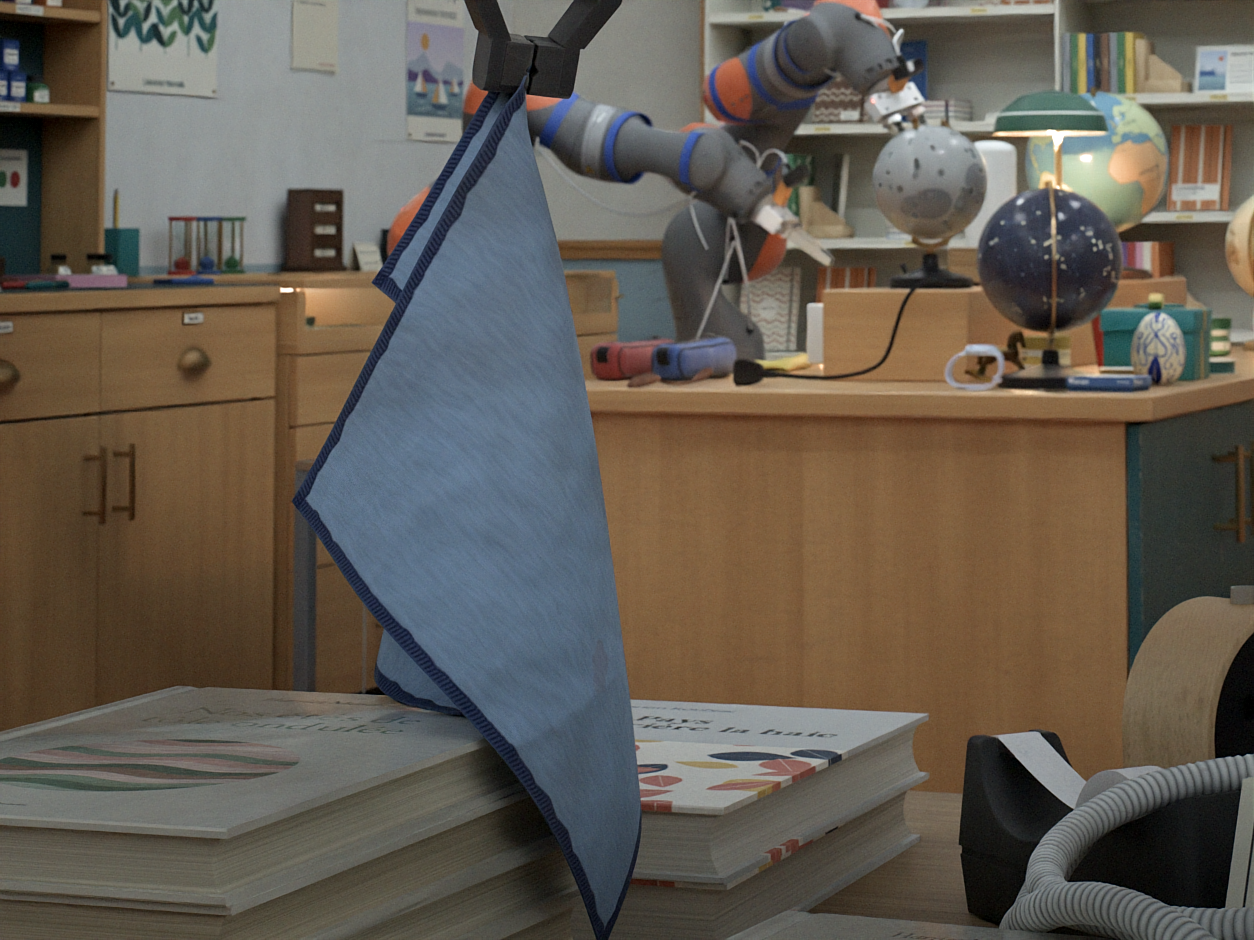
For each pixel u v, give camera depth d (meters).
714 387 4.380
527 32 8.402
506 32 1.037
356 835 0.918
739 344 6.167
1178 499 4.322
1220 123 7.720
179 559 5.847
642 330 8.229
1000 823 1.188
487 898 1.000
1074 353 4.994
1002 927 1.012
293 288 6.241
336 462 1.037
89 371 5.595
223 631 5.981
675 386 4.414
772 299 7.945
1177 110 7.757
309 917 0.891
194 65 6.943
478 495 1.005
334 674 6.304
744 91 5.847
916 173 4.788
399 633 0.994
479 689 0.987
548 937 1.039
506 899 1.011
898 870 1.293
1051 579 4.177
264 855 0.870
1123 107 5.468
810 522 4.299
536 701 0.994
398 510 1.011
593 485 1.033
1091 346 5.085
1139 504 4.145
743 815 1.166
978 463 4.223
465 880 0.973
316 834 0.898
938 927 0.999
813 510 4.299
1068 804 1.178
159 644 5.777
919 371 4.523
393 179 7.783
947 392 4.218
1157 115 7.774
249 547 6.076
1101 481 4.163
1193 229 7.723
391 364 1.030
